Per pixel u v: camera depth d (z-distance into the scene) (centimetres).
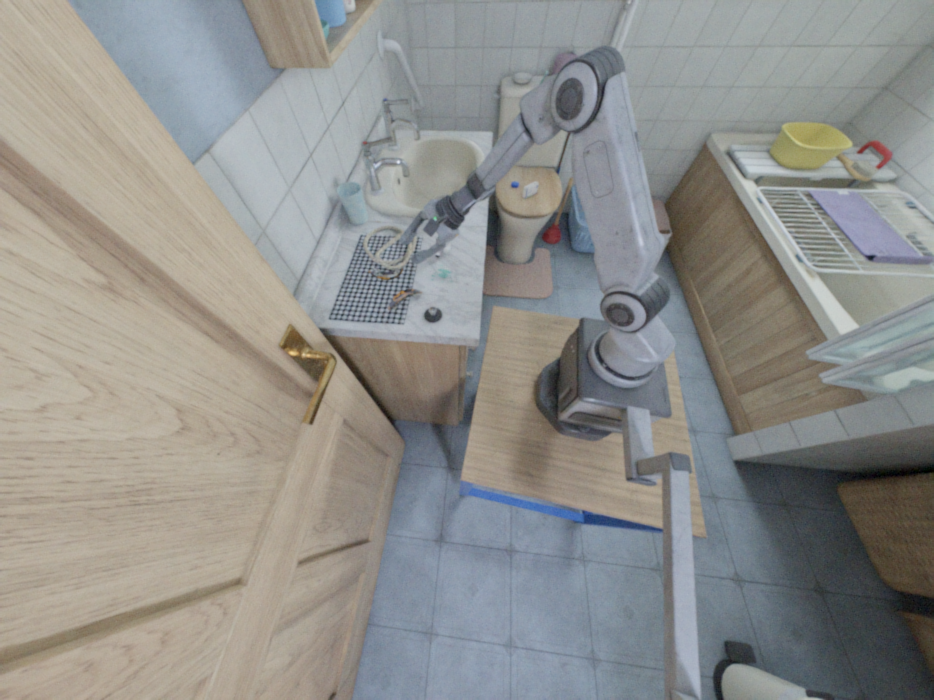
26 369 19.5
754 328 133.1
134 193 23.1
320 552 65.8
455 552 118.9
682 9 130.6
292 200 67.3
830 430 98.2
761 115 159.7
